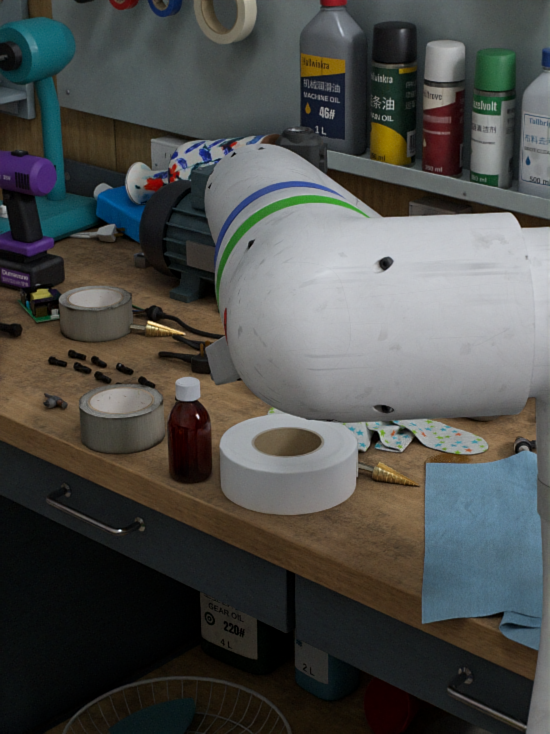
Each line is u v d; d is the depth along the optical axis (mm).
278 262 937
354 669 2612
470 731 2506
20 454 2124
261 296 930
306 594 1809
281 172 1260
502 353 931
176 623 2775
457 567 1670
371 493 1830
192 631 2812
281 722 2557
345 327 918
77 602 2579
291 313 918
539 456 1008
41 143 3009
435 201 2377
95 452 1938
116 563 2623
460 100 2227
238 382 2131
